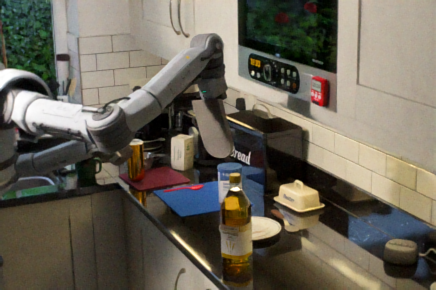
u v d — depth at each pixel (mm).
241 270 2257
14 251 2989
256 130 2846
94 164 3099
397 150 1837
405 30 1726
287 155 2869
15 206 2941
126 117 1953
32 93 2159
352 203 2666
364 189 2605
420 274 2210
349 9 1905
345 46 1943
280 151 2850
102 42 3534
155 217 2683
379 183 2520
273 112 3149
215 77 2141
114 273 3177
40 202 2978
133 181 3043
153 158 3369
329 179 2787
